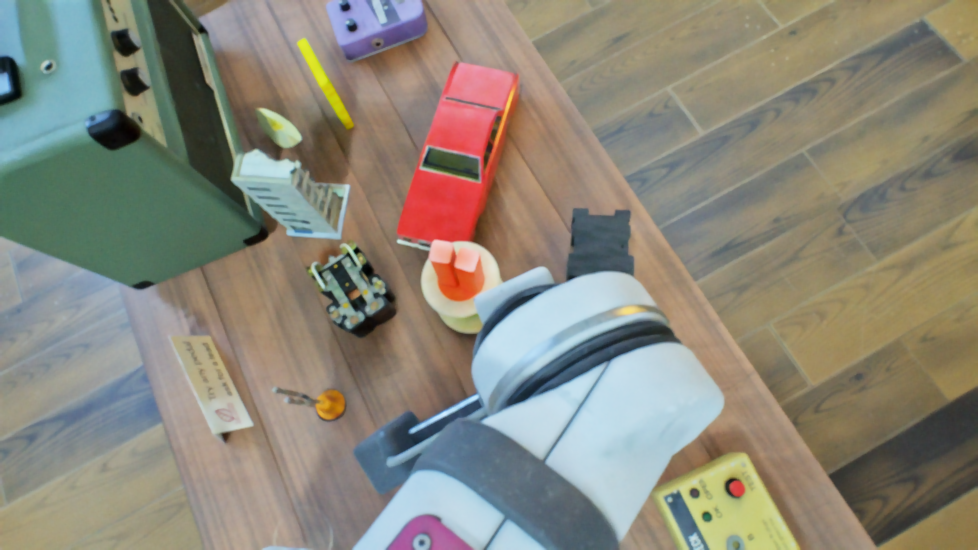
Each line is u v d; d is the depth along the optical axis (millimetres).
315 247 722
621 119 1574
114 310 1549
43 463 1446
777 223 1450
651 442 150
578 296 163
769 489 595
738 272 1423
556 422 147
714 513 552
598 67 1628
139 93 535
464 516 129
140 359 1502
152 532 1373
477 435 142
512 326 165
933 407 1294
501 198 718
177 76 649
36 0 499
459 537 126
